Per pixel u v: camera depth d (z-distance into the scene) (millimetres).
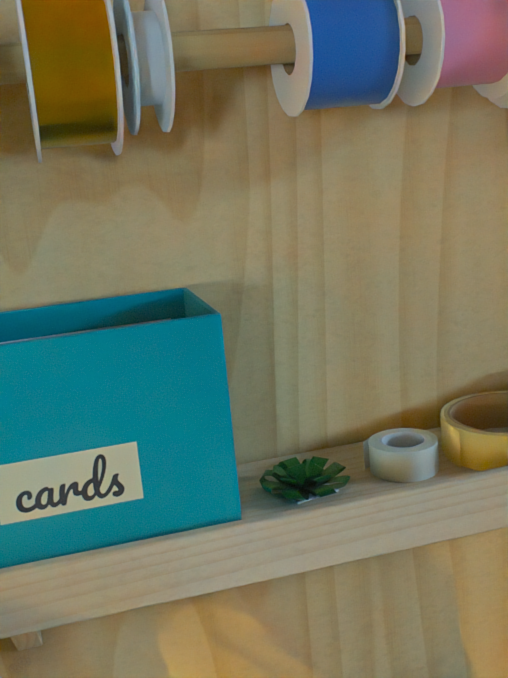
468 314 567
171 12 481
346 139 522
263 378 538
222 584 422
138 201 496
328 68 406
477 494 450
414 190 540
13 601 396
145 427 410
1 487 397
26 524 404
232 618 566
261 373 537
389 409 566
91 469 407
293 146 514
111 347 398
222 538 417
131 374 403
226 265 518
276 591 570
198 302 451
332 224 530
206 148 501
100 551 405
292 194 520
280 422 547
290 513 426
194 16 484
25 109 471
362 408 560
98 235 494
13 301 489
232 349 529
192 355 409
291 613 577
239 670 575
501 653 629
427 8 421
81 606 405
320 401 551
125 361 401
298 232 525
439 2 411
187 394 412
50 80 366
